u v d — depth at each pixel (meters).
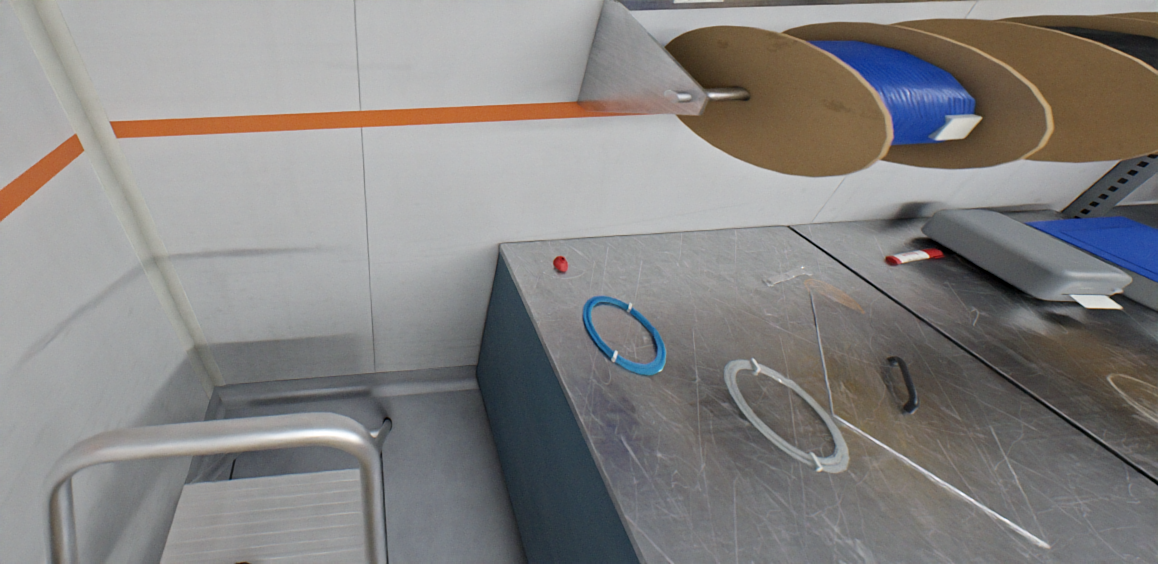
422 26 0.580
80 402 0.572
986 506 0.448
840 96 0.352
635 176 0.763
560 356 0.613
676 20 0.603
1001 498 0.454
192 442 0.346
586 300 0.702
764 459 0.493
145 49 0.569
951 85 0.373
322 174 0.708
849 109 0.346
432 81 0.627
